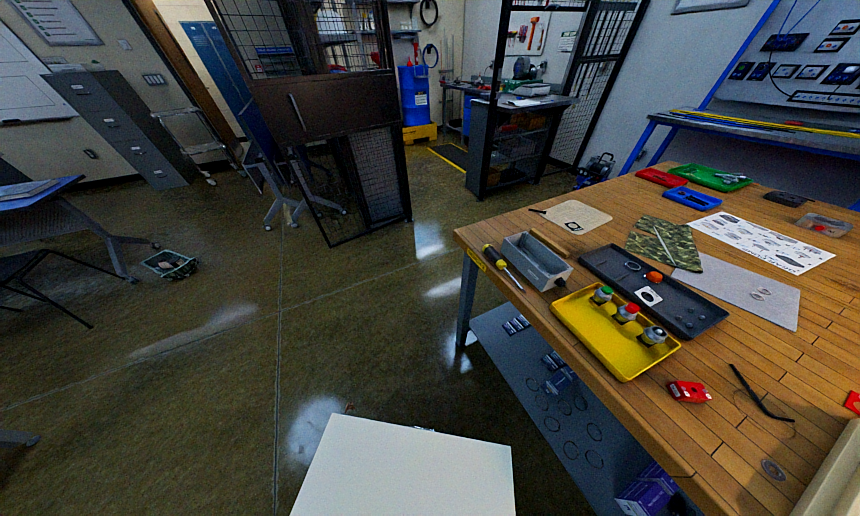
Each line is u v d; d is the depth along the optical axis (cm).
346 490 46.2
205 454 106.7
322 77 132.3
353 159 180.6
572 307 54.3
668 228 75.4
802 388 40.6
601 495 78.4
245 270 198.4
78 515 93.6
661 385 41.7
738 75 164.9
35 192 150.5
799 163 166.0
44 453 109.0
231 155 392.7
